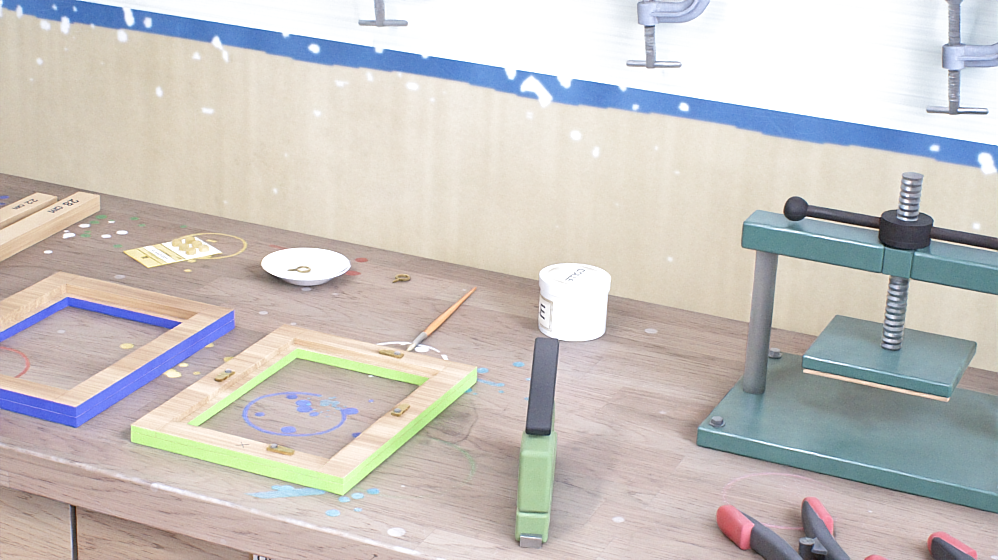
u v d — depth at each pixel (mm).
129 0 2352
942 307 2051
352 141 2284
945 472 1769
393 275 2227
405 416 1834
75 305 2094
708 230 2133
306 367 1974
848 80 2017
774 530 1693
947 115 1986
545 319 2075
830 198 2064
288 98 2302
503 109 2190
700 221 2134
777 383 1939
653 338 2087
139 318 2063
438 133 2234
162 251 2262
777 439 1818
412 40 2211
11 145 2494
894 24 1979
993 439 1839
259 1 2278
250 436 1820
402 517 1685
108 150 2433
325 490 1722
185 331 1991
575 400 1928
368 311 2122
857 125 2028
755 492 1759
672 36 2081
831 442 1817
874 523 1713
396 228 2296
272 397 1903
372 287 2190
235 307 2116
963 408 1903
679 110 2104
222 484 1727
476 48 2181
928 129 1998
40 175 2490
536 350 1727
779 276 2116
